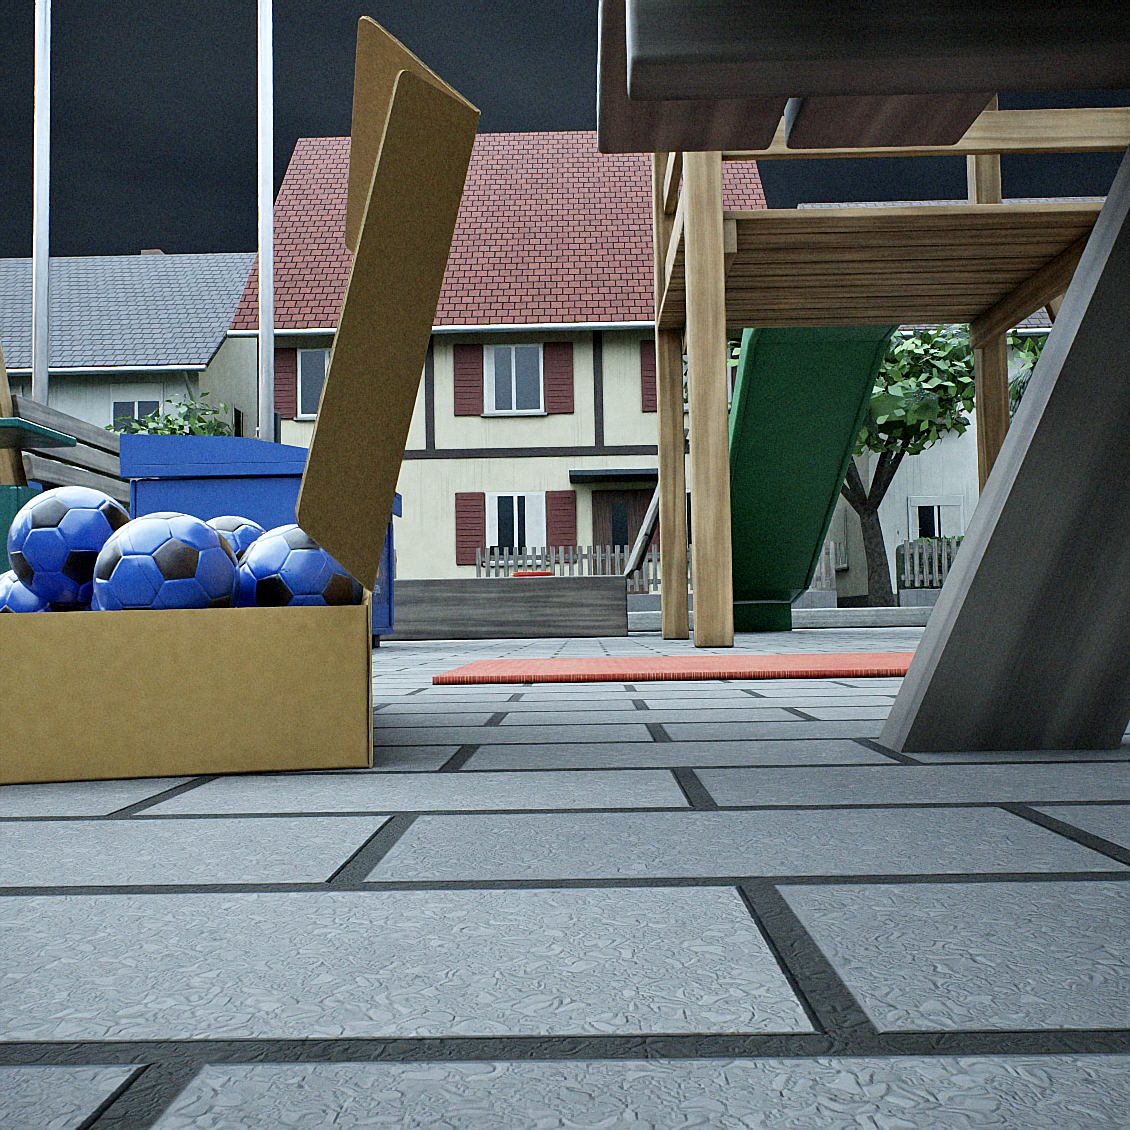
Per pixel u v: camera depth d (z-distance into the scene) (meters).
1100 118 2.396
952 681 0.498
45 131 5.711
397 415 0.476
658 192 3.412
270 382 5.620
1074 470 0.502
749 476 4.198
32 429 3.065
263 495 2.401
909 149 2.400
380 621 2.946
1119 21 0.472
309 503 0.421
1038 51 0.473
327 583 0.512
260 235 5.654
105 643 0.452
